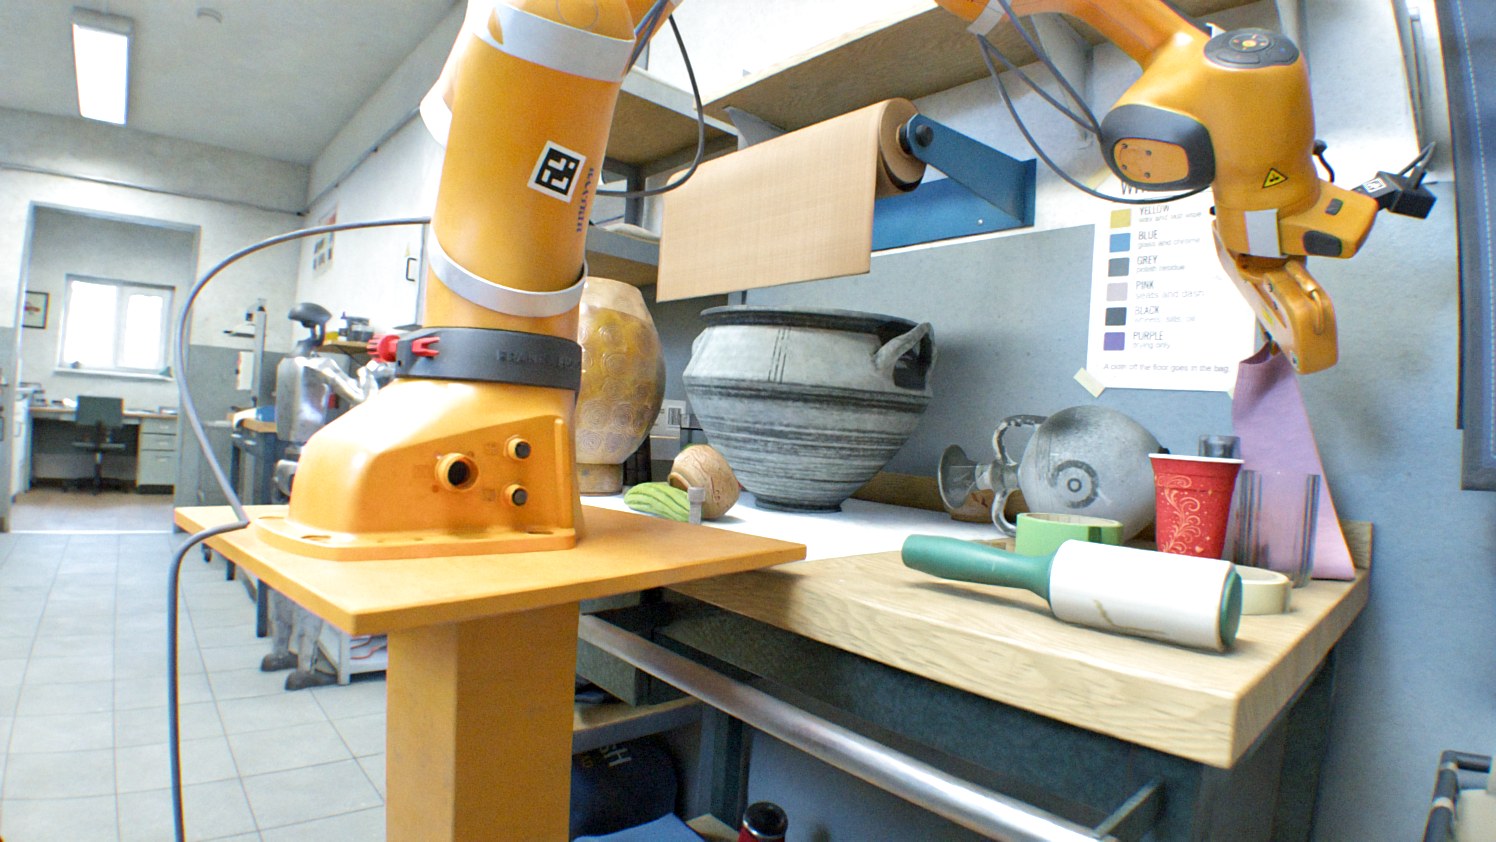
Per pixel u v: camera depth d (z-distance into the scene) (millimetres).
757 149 1065
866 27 1050
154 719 1998
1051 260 1055
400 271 2934
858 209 905
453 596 342
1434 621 694
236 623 3008
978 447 1124
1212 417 885
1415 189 586
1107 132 648
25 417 5169
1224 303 879
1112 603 435
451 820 466
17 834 1246
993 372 1113
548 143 479
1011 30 1001
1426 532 708
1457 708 666
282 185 5163
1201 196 904
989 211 1130
